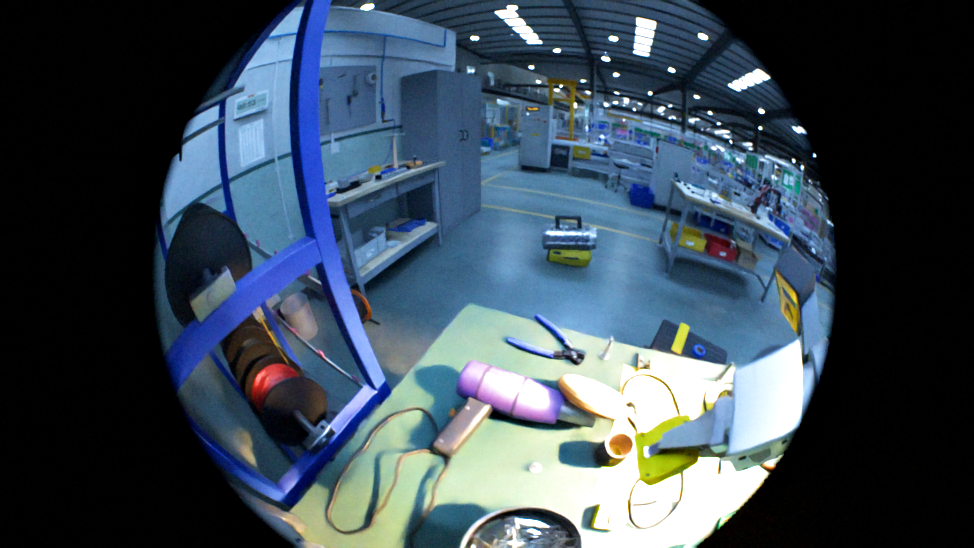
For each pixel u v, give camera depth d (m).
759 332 1.515
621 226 3.326
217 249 0.230
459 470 0.356
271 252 1.515
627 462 0.342
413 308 1.933
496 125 9.359
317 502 0.238
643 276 2.319
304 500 0.229
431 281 2.225
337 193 1.580
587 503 0.288
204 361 0.497
